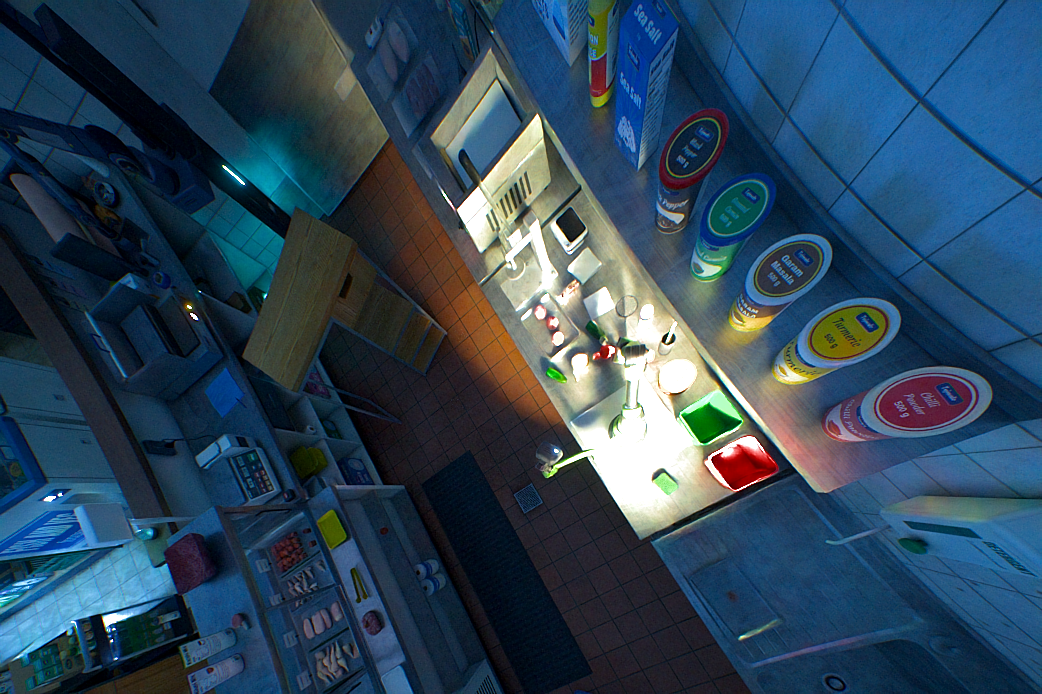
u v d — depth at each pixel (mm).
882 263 629
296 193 2989
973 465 715
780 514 1212
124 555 4007
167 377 2197
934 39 499
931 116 520
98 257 2358
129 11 2195
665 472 1332
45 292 2239
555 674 2371
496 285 1600
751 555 1238
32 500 2963
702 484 1287
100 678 3030
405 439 2857
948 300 590
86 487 3033
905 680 1348
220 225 2899
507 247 1307
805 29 591
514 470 2510
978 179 512
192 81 2442
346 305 1921
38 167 1976
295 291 1919
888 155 564
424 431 2793
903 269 611
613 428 1257
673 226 753
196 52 2323
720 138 637
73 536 3527
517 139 1294
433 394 2768
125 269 2436
